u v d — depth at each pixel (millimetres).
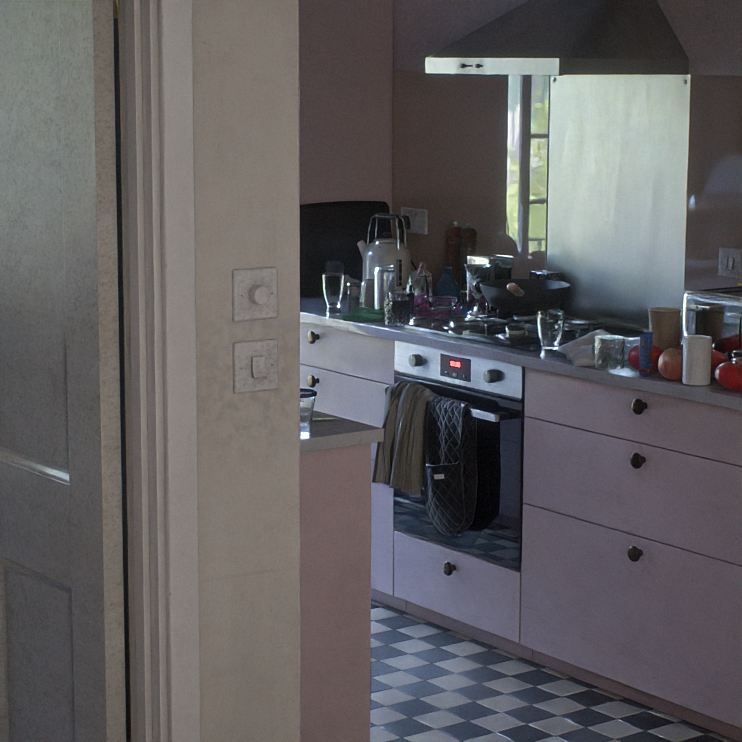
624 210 5832
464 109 6404
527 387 5321
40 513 3321
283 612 3264
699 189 5566
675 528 4900
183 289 3042
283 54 3114
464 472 5516
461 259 6390
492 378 5404
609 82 5833
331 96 6567
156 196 3009
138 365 3069
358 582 4288
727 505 4744
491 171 6320
